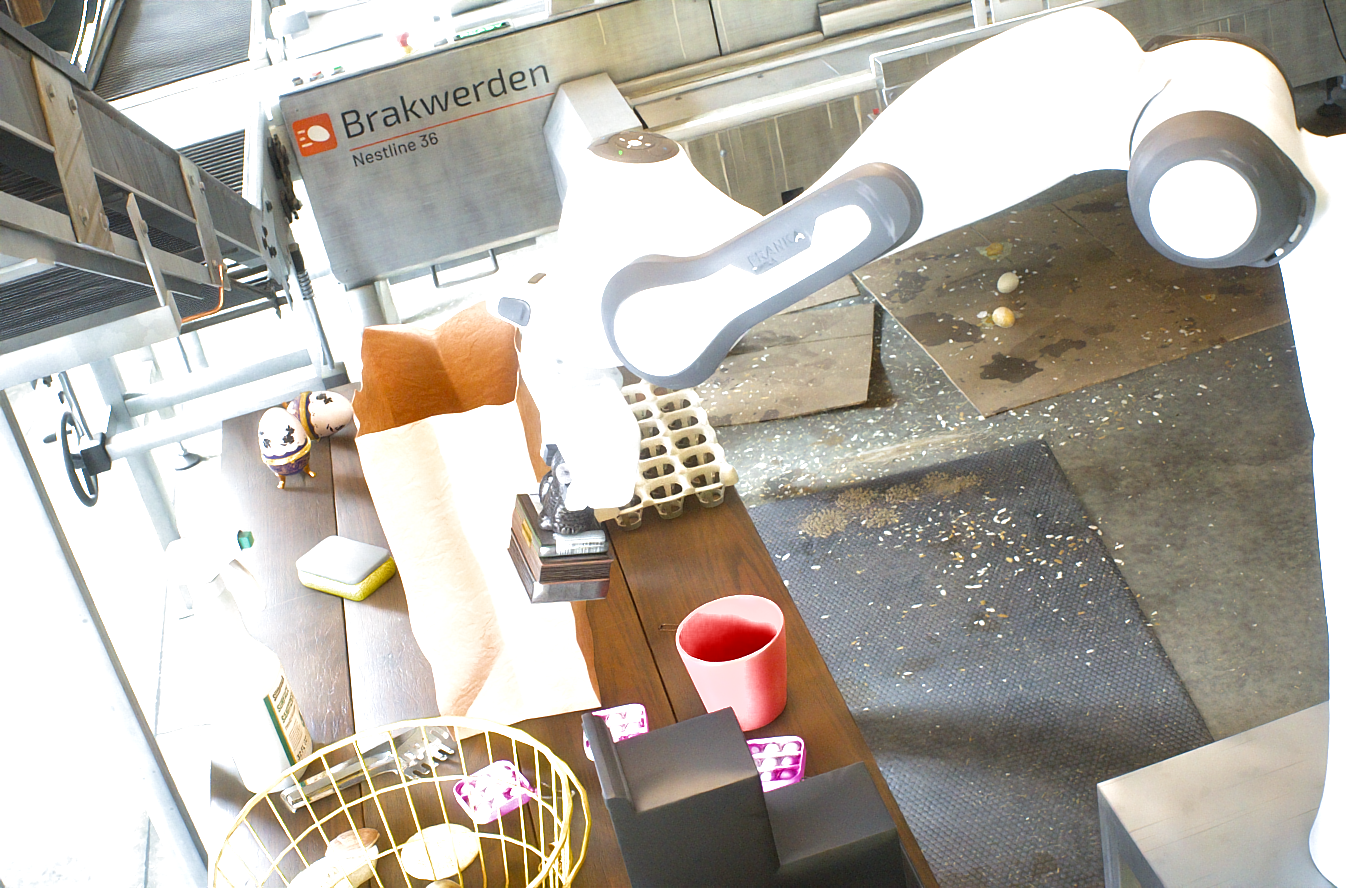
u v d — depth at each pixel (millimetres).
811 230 1195
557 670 1759
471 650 1727
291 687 1917
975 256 4293
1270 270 3902
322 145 3474
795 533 3385
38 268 1256
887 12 3550
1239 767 1539
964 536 3250
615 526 2070
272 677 1729
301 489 2321
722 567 1945
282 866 1651
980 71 1161
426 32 3819
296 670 1944
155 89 3891
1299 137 1125
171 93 3851
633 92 3488
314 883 1578
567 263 1367
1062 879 2439
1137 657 2831
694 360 1255
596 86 3441
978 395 3696
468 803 1665
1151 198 1090
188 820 1950
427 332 1813
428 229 3595
